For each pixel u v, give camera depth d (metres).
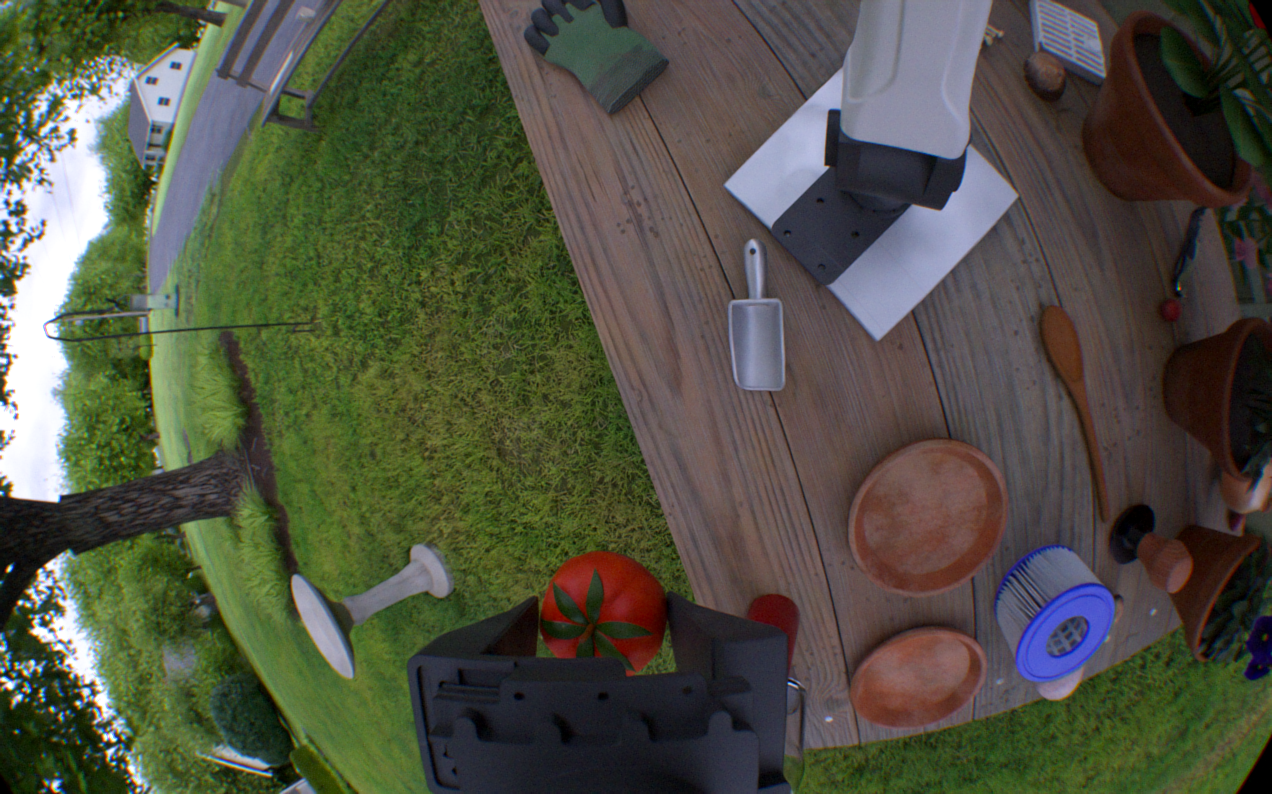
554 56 0.388
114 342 24.732
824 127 0.294
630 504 1.279
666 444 0.410
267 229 2.582
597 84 0.373
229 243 3.334
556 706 0.080
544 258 1.326
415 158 1.572
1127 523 0.192
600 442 1.316
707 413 0.388
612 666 0.095
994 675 0.267
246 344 3.001
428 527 1.765
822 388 0.338
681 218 0.375
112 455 20.137
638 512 1.269
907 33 0.092
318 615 1.349
